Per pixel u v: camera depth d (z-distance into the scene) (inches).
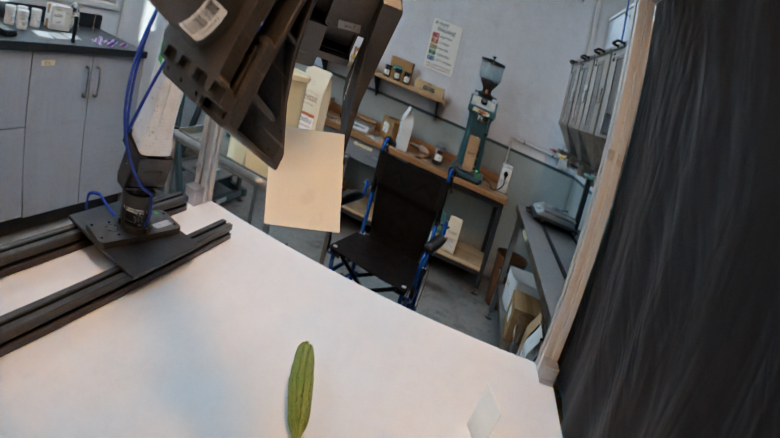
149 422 16.61
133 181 25.83
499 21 158.01
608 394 22.20
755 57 13.83
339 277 38.76
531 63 155.55
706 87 18.97
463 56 162.30
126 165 25.92
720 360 12.08
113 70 92.38
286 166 15.20
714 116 17.70
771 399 7.78
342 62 17.87
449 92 164.34
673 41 25.23
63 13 84.34
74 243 24.65
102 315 21.19
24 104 67.06
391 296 124.73
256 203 150.28
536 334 75.68
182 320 24.74
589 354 27.16
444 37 163.64
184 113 161.69
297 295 33.37
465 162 146.35
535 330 79.95
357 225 167.98
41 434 12.13
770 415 7.48
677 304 17.42
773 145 11.72
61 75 76.11
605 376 23.47
